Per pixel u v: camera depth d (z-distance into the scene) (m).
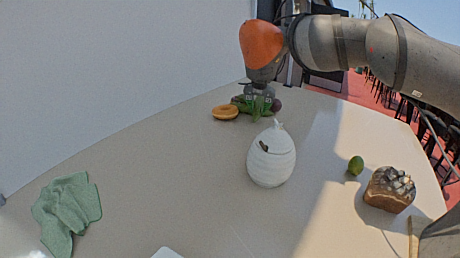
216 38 0.953
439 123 0.695
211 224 0.330
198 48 0.866
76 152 0.466
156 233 0.293
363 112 0.896
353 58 0.300
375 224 0.273
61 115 0.392
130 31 0.534
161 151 0.538
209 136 0.627
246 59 0.536
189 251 0.267
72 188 0.303
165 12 0.627
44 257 0.116
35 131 0.303
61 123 0.397
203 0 0.768
